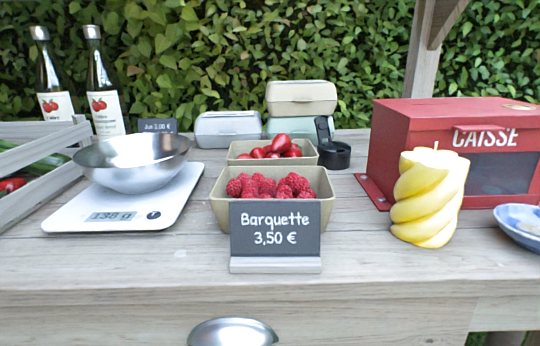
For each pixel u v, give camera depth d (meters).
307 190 0.390
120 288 0.286
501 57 1.033
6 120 1.056
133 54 0.981
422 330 0.326
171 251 0.334
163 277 0.295
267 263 0.295
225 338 0.304
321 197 0.407
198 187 0.490
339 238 0.350
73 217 0.374
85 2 1.023
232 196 0.436
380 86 1.233
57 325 0.318
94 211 0.387
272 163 0.460
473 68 1.044
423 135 0.363
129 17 0.922
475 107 0.395
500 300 0.337
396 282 0.286
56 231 0.353
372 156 0.487
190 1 0.970
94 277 0.297
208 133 0.659
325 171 0.404
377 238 0.349
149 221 0.361
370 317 0.318
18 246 0.348
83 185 0.507
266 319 0.317
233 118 0.659
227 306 0.310
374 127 0.475
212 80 1.167
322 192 0.404
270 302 0.308
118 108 0.680
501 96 1.137
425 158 0.316
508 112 0.361
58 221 0.365
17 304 0.292
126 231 0.373
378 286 0.288
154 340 0.328
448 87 1.166
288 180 0.376
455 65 1.051
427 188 0.310
